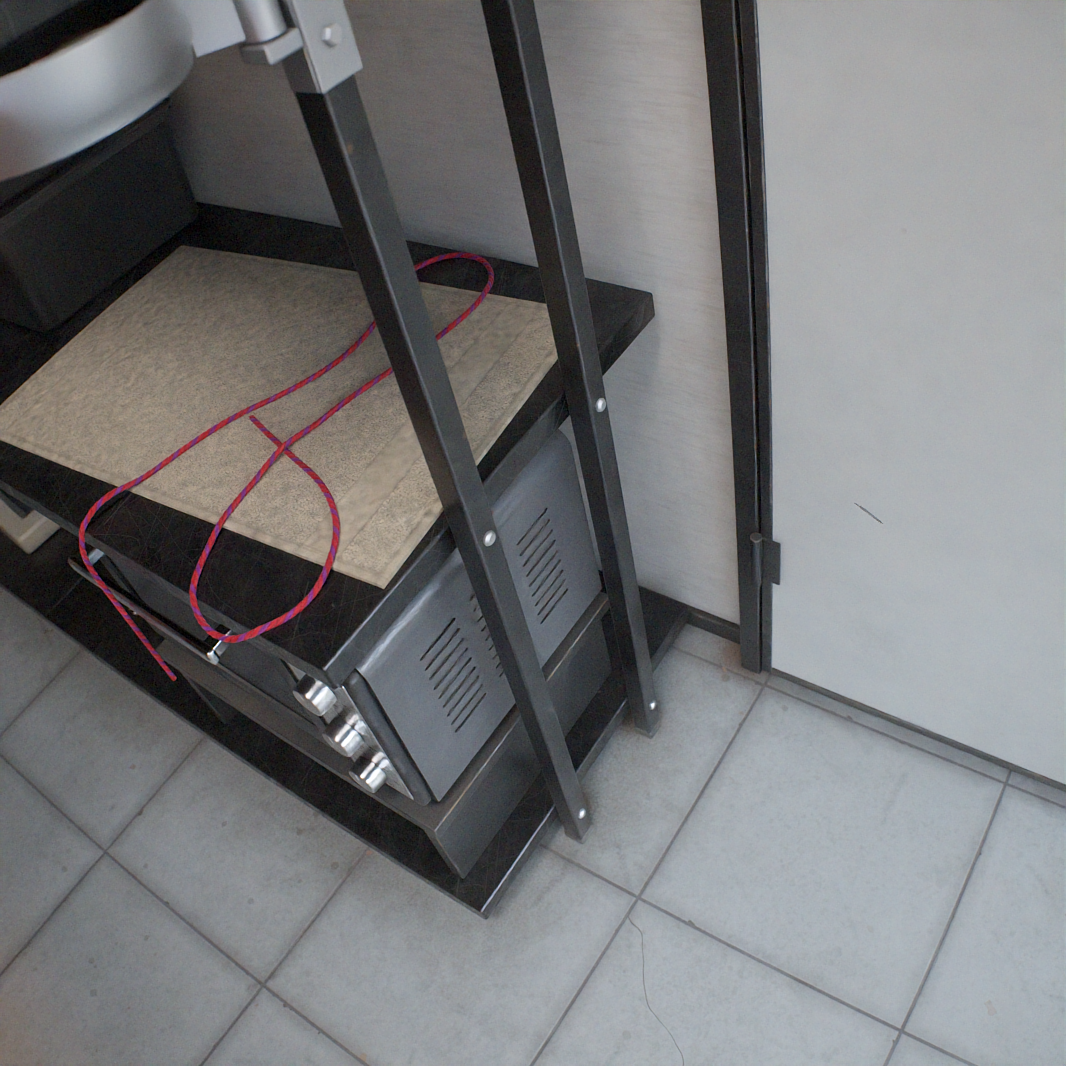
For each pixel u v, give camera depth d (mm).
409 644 778
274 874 1151
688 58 712
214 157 1162
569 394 794
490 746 955
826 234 715
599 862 1095
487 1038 978
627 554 947
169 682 1282
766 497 973
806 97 641
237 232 1109
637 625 1029
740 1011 953
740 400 896
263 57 423
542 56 590
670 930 1026
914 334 733
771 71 641
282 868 1155
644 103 766
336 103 467
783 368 840
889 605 984
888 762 1111
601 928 1041
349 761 971
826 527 956
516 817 1066
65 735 1351
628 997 984
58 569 1478
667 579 1267
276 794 1229
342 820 1099
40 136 348
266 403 853
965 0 529
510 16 555
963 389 741
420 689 813
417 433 647
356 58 463
